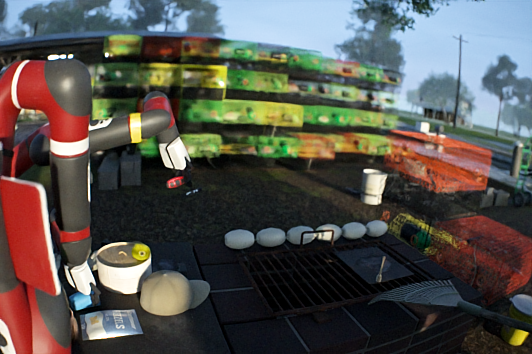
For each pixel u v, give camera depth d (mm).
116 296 1074
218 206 3627
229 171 5159
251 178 4877
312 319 1093
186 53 5704
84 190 659
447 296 1051
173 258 1407
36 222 366
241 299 1184
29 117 12010
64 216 650
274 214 3547
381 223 1817
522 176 7316
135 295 1103
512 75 35258
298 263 1451
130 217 3073
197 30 36466
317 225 3345
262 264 1406
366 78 7588
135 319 955
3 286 371
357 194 4512
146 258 1150
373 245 1671
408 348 1132
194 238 2807
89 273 906
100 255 1144
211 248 1551
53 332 447
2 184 367
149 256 1202
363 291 1775
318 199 4183
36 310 439
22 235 376
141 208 3332
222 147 5717
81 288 905
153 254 1417
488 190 4383
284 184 4719
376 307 1174
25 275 397
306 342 974
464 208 2428
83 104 576
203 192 4050
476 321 1782
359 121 7570
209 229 3021
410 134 2444
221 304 1140
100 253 1160
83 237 707
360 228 1757
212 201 3765
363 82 7084
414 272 1457
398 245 1741
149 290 1034
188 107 4958
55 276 393
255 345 945
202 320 1029
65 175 609
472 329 1724
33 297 446
